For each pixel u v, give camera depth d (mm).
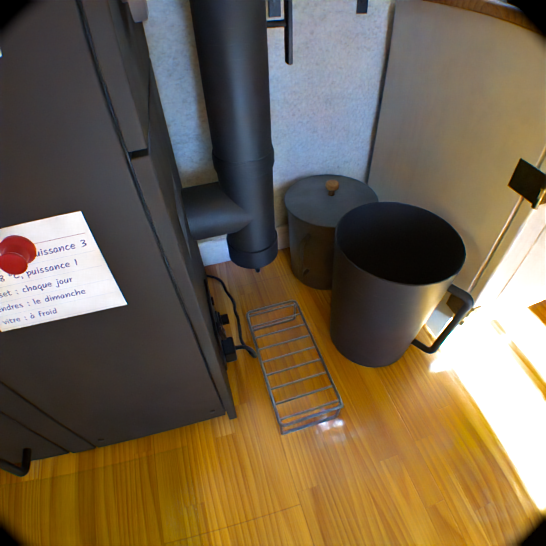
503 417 498
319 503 436
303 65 532
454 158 462
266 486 455
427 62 455
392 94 560
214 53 311
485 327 625
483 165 413
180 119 541
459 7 355
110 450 496
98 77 143
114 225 201
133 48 197
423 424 504
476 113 399
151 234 214
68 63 133
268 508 435
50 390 305
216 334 410
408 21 462
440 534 393
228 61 314
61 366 283
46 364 275
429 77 461
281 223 770
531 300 571
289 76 540
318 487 451
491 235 430
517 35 299
